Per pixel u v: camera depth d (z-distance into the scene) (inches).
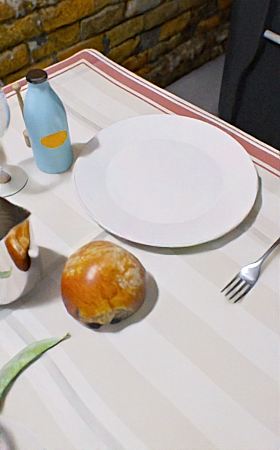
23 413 14.44
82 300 15.49
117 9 59.63
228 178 21.81
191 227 19.45
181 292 17.70
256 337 16.39
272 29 53.52
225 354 15.92
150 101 26.99
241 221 19.28
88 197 20.34
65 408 14.57
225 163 22.52
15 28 49.07
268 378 15.33
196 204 20.69
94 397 14.82
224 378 15.31
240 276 18.19
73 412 14.48
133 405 14.66
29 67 54.22
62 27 54.53
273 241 19.57
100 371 15.44
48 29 52.53
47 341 16.04
